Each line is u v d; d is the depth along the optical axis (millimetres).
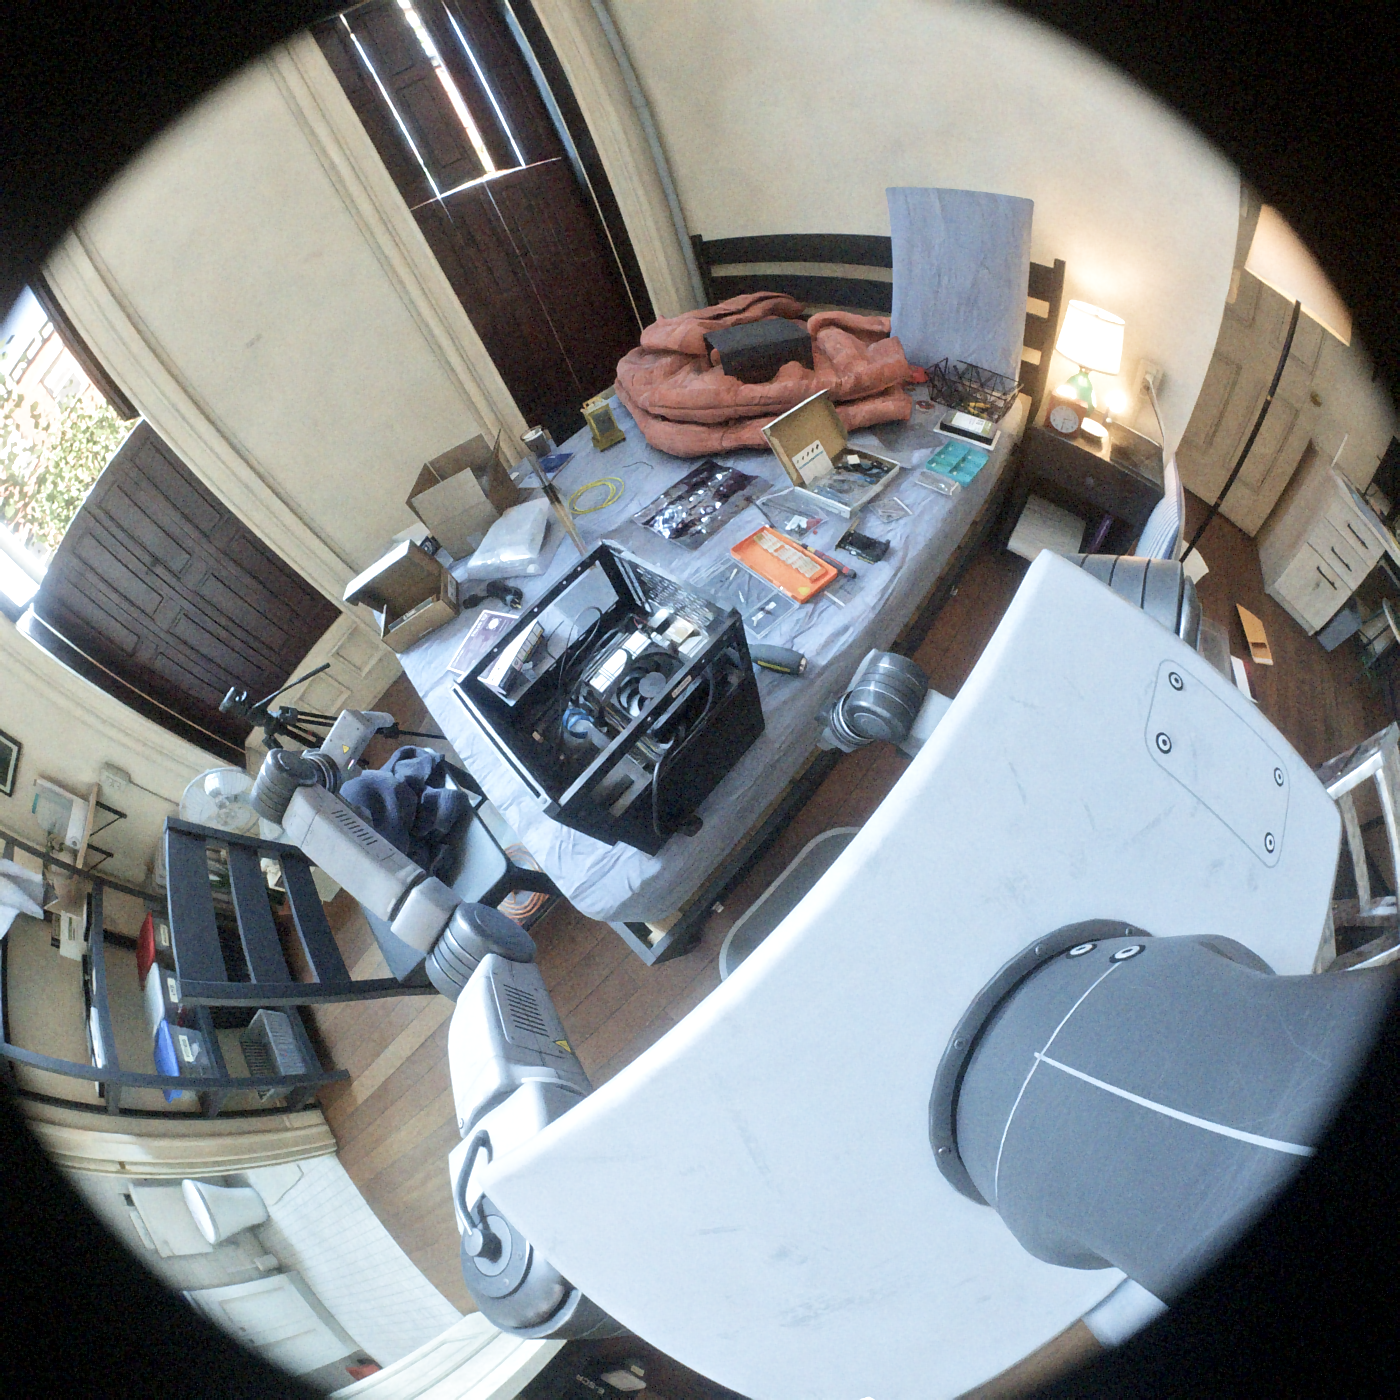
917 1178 55
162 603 860
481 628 860
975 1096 54
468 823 833
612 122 694
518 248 1078
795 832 1106
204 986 336
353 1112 917
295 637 1375
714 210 1093
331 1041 1073
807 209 912
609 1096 84
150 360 357
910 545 765
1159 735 83
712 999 92
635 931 805
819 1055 78
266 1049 931
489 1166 77
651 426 1035
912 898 90
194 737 1047
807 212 924
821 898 96
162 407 482
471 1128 177
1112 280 460
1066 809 86
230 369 599
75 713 547
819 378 944
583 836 665
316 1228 580
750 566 815
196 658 1050
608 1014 992
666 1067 85
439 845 816
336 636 1510
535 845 682
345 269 657
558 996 1041
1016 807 91
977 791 96
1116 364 593
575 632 870
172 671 978
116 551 623
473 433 1345
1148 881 69
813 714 700
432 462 1057
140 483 605
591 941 1098
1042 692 101
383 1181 762
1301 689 622
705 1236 58
